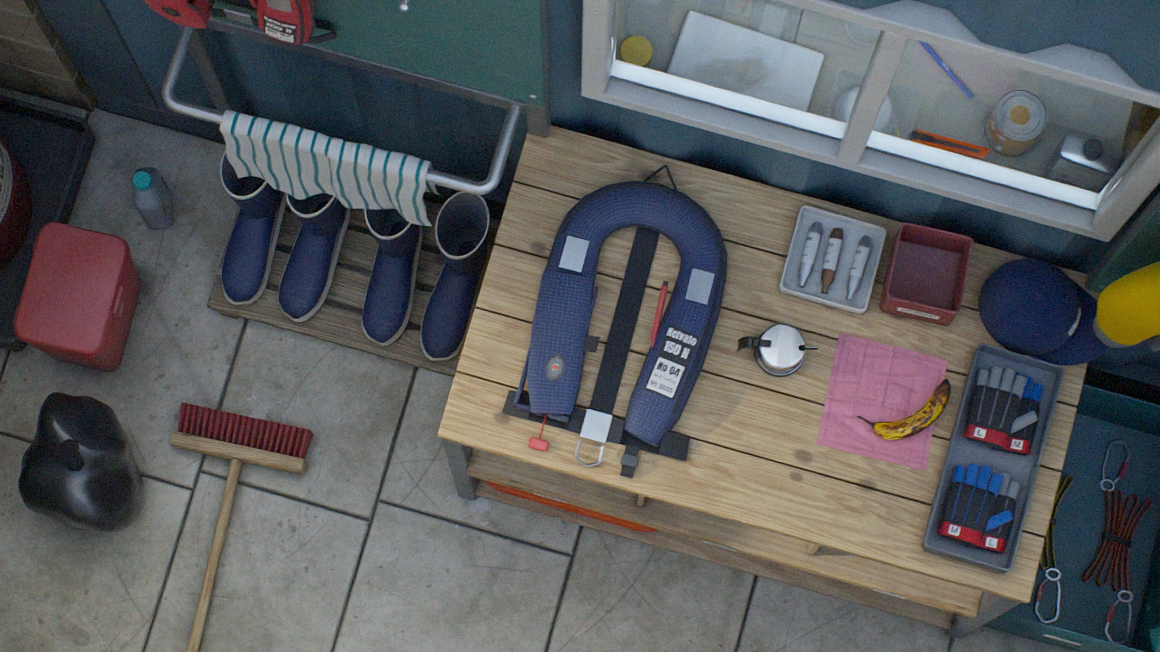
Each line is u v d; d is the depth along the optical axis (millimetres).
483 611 5489
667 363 4671
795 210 4805
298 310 5515
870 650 5470
